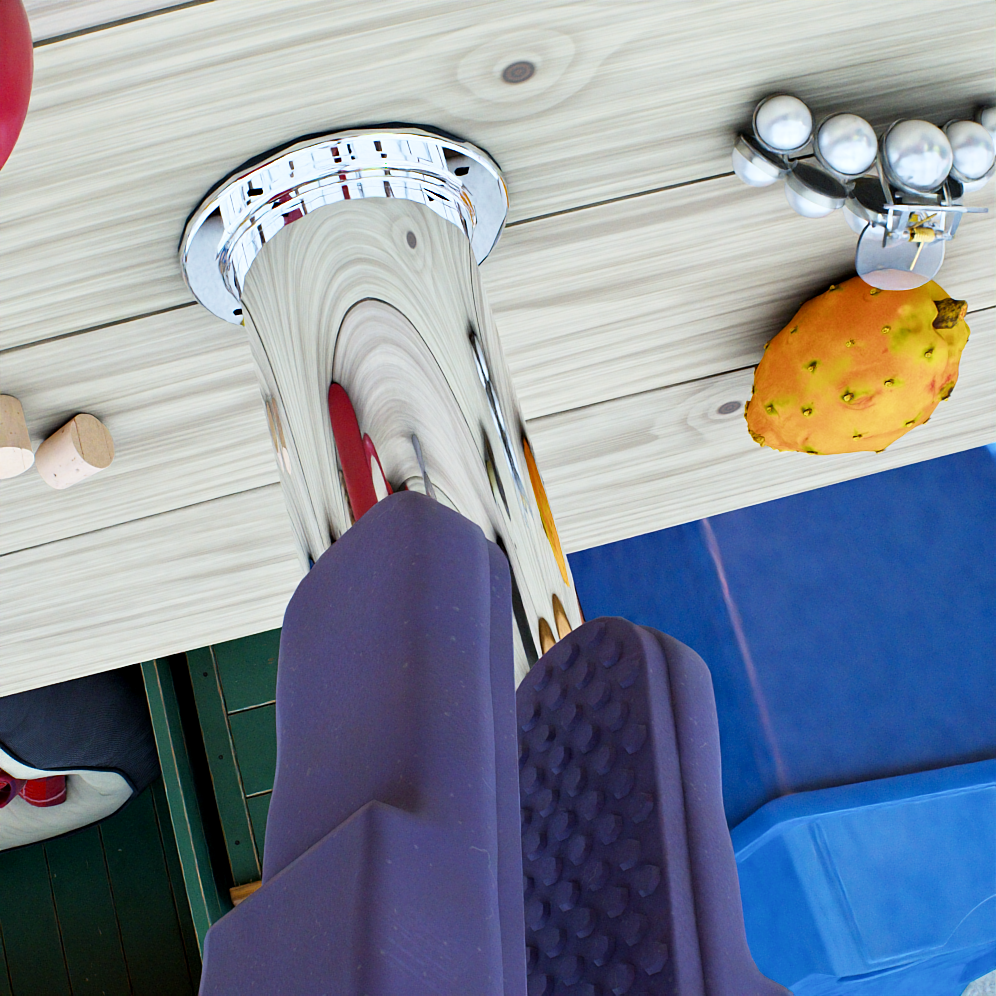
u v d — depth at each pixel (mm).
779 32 554
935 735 1856
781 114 571
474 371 532
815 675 1842
